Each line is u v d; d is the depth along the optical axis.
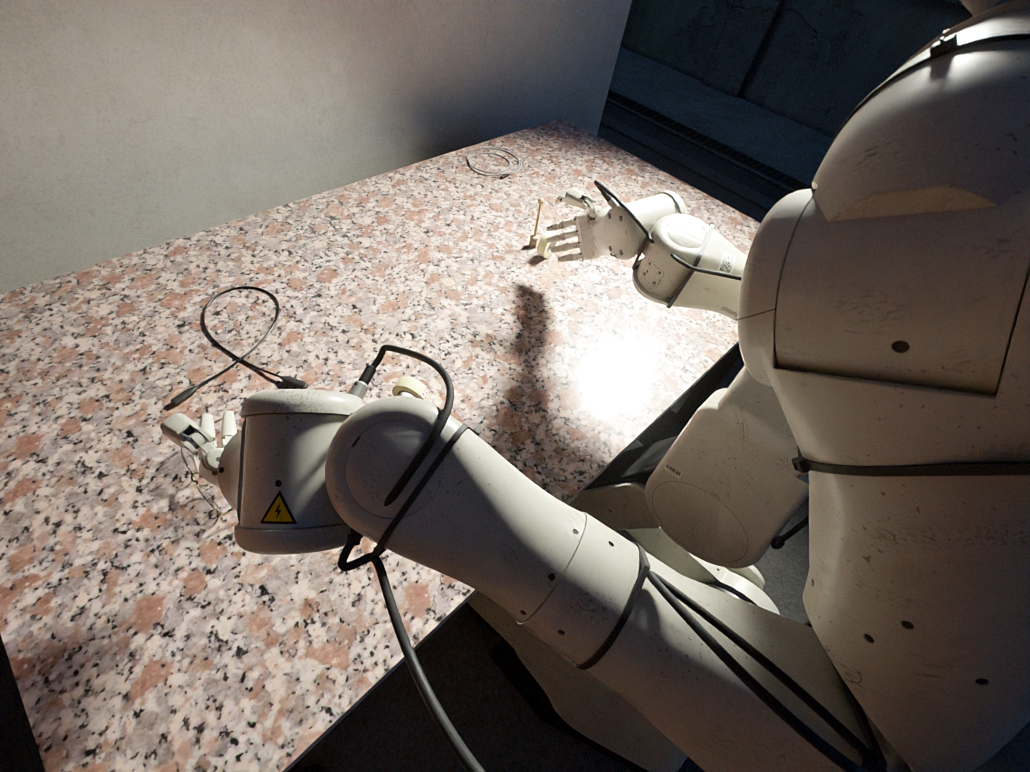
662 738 0.831
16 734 0.954
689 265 0.557
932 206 0.153
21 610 0.484
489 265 0.927
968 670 0.178
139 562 0.524
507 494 0.254
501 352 0.786
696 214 1.145
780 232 0.188
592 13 1.493
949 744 0.194
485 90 1.399
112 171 0.911
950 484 0.162
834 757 0.174
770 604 0.826
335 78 1.084
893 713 0.201
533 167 1.198
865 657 0.204
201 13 0.853
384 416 0.251
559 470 0.658
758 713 0.229
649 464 0.684
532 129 1.337
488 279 0.900
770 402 0.433
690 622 0.216
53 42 0.753
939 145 0.152
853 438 0.181
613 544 0.268
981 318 0.143
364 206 1.004
